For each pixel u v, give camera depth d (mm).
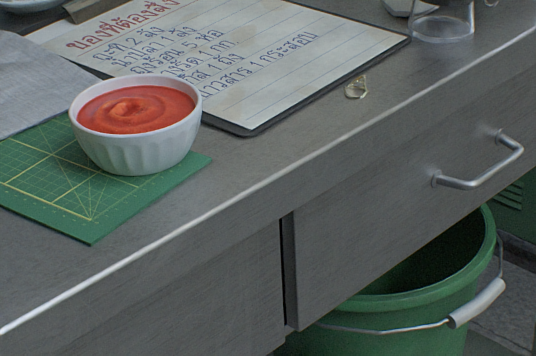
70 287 710
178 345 825
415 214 1001
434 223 1031
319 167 848
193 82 941
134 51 1001
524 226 1999
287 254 900
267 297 884
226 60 974
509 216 2016
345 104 903
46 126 893
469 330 1545
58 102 918
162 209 783
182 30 1035
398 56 975
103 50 1007
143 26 1048
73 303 710
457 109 962
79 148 859
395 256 1001
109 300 733
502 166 1013
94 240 749
